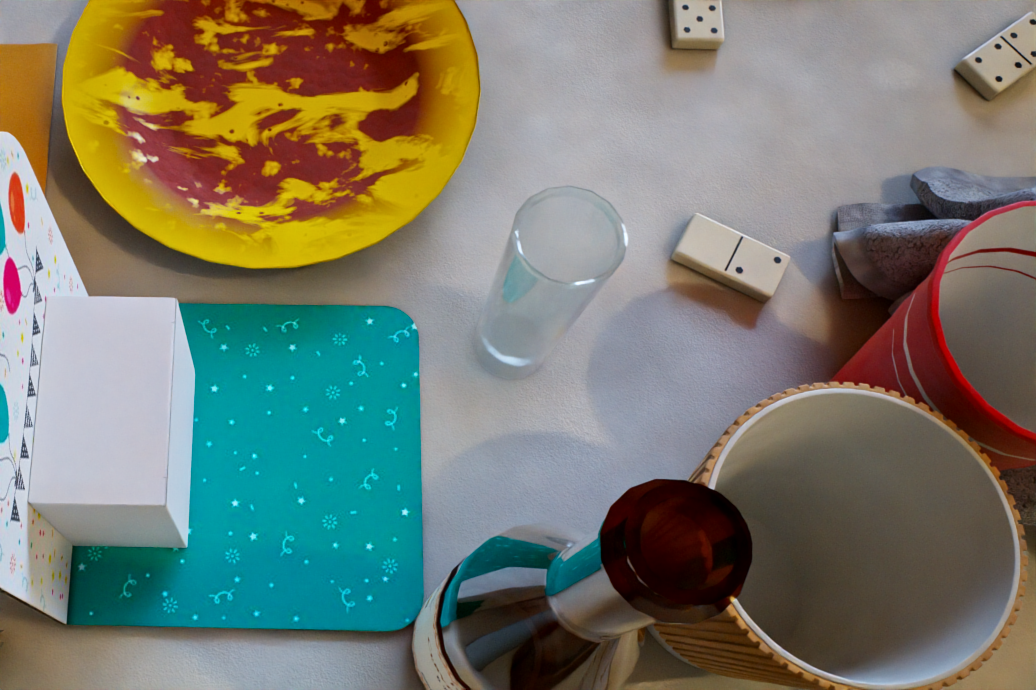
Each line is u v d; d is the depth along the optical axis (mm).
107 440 360
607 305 456
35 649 420
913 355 343
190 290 463
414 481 434
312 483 434
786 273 459
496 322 455
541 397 445
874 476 359
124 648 420
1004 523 316
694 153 476
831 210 467
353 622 418
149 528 391
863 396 327
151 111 482
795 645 403
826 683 302
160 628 422
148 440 360
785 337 450
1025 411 389
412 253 466
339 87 486
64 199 477
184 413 409
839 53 489
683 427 440
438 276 462
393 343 451
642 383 446
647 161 476
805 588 414
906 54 489
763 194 470
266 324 455
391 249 466
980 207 419
